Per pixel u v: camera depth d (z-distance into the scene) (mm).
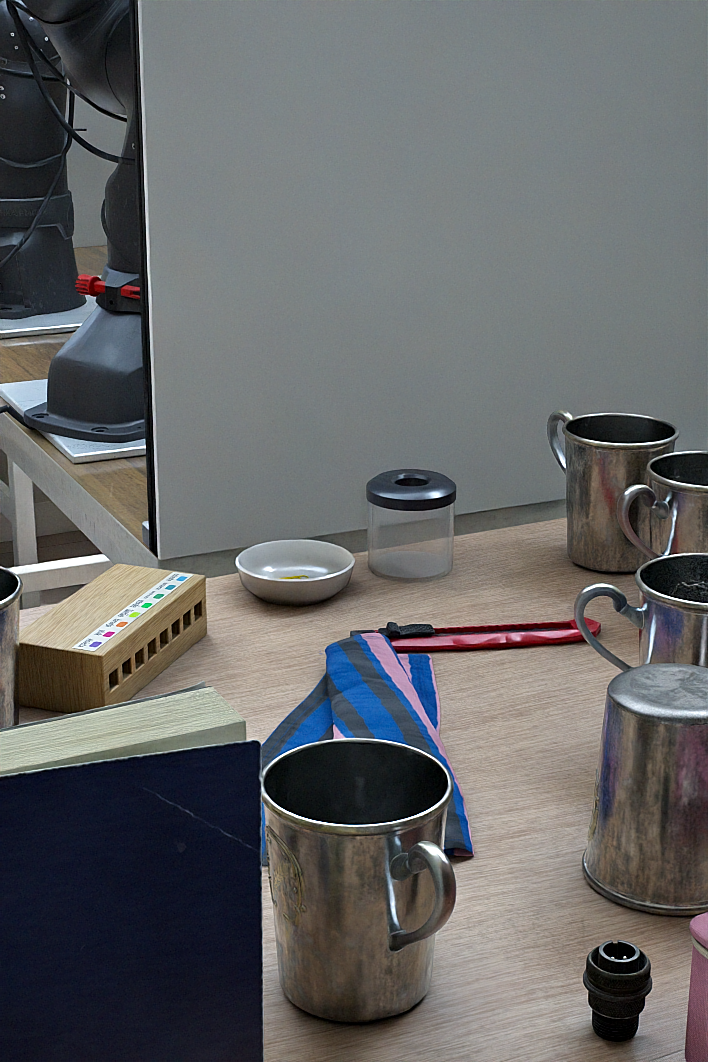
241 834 581
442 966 764
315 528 1421
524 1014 731
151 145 1268
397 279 1385
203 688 608
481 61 1359
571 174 1423
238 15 1266
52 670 998
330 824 685
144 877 574
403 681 1015
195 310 1320
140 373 1664
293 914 713
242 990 602
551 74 1388
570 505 1225
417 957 722
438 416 1438
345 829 683
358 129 1333
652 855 798
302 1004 727
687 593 982
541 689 1039
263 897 818
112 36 1636
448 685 1044
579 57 1395
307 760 751
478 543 1280
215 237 1310
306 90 1306
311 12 1289
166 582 1090
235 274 1325
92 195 2647
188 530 1373
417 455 1441
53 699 1004
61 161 2133
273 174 1314
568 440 1210
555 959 770
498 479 1482
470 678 1053
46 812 555
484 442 1465
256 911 593
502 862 849
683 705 789
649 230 1472
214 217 1305
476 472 1470
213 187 1297
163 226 1290
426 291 1399
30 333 2098
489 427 1463
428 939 726
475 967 764
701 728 779
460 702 1021
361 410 1406
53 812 555
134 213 1670
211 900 586
